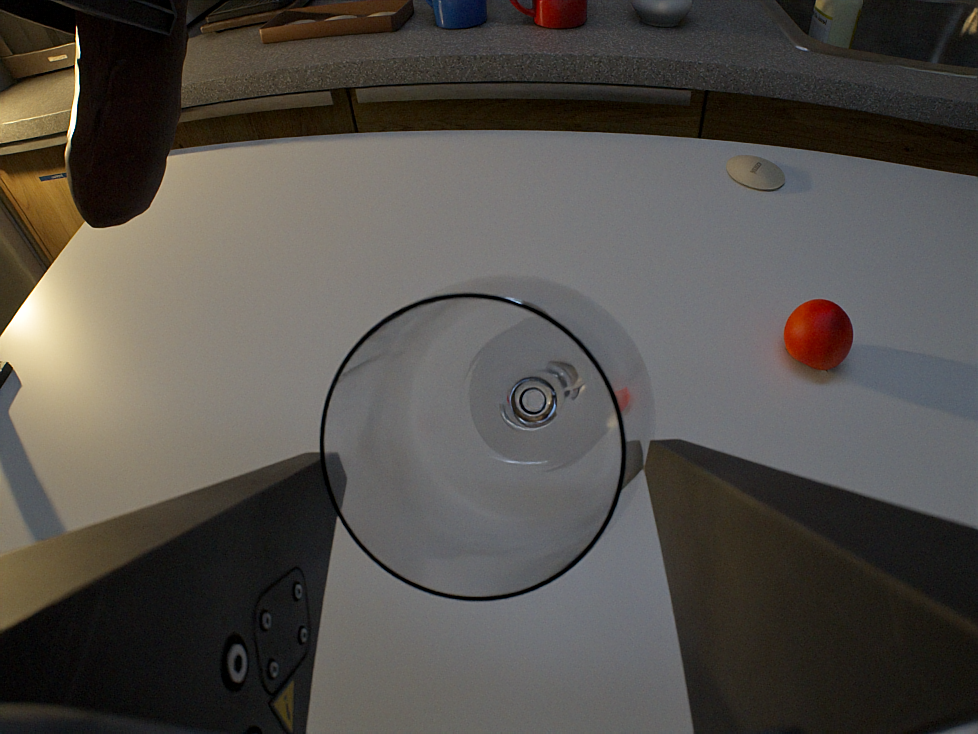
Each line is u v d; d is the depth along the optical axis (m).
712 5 0.794
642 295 0.496
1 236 1.042
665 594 0.333
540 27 0.732
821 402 0.412
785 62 0.645
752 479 0.077
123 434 0.437
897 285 0.485
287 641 0.085
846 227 0.542
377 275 0.536
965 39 0.876
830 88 0.627
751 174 0.594
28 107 0.840
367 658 0.319
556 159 0.641
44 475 0.411
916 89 0.607
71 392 0.471
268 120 0.831
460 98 0.738
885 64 0.657
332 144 0.705
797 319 0.417
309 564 0.101
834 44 0.834
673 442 0.116
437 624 0.332
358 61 0.703
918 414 0.394
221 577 0.067
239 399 0.454
